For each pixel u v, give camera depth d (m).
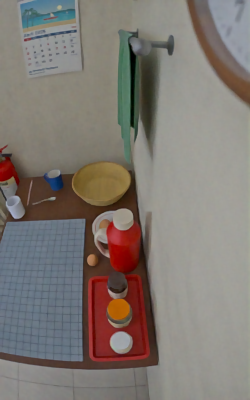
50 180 1.071
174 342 0.399
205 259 0.252
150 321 0.679
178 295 0.378
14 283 0.748
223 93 0.175
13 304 0.686
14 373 0.986
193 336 0.283
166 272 0.481
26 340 0.595
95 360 0.558
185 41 0.240
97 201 0.961
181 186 0.342
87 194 1.105
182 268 0.352
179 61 0.280
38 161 1.317
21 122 1.101
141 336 0.637
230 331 0.175
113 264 0.788
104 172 1.186
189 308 0.310
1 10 0.617
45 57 0.853
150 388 0.836
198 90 0.232
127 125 0.507
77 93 1.029
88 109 1.105
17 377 0.969
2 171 1.153
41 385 0.960
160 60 0.390
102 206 1.054
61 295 0.731
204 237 0.255
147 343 0.602
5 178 1.183
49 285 0.756
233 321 0.172
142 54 0.262
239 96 0.098
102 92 1.041
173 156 0.377
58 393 0.936
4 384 0.909
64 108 1.082
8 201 0.947
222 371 0.175
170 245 0.436
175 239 0.395
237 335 0.160
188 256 0.319
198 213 0.273
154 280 0.662
